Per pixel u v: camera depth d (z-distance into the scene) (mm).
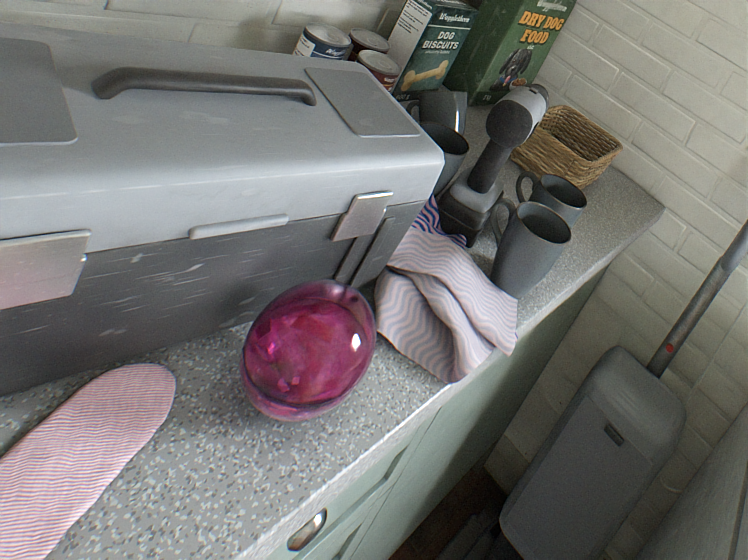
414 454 721
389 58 901
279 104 480
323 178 439
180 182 351
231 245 404
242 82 448
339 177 452
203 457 367
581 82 1360
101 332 365
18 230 293
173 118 393
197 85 417
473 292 606
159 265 368
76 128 338
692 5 1253
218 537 334
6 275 294
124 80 379
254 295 453
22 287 304
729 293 1168
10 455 317
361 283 559
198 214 370
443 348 547
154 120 381
